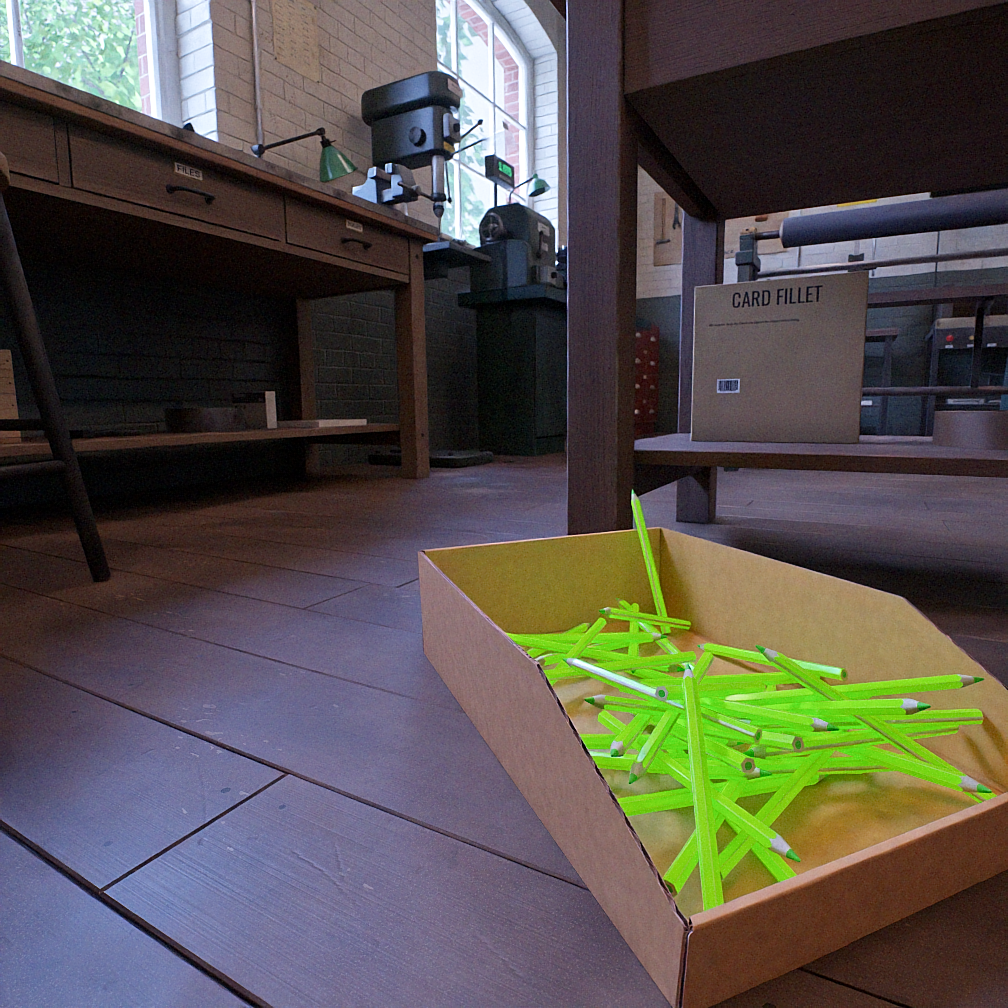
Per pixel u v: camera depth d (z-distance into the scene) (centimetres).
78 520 95.6
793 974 29.2
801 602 58.2
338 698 58.3
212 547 122.6
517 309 320.1
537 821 40.7
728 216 132.6
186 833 39.7
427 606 65.0
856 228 229.3
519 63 455.3
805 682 43.6
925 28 64.7
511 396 328.6
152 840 39.1
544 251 327.0
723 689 46.7
